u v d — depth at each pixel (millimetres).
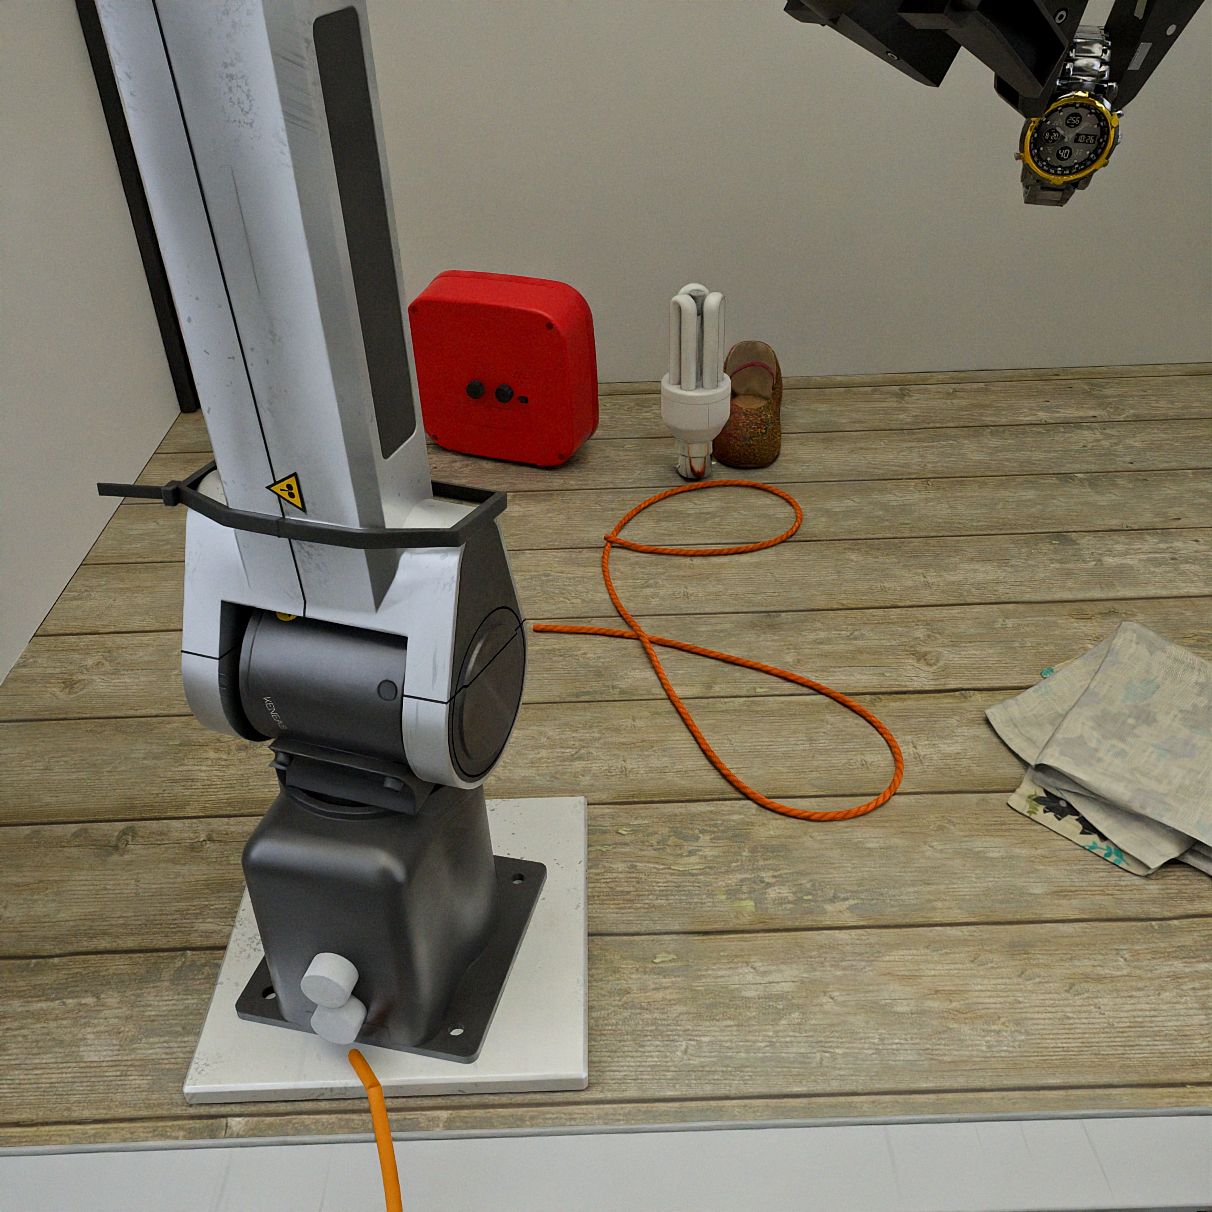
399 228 818
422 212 813
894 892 470
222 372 309
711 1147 387
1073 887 470
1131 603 631
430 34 751
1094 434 795
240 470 327
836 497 734
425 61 759
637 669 595
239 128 267
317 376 300
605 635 620
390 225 304
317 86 264
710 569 670
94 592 667
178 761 546
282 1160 388
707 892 473
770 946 450
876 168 802
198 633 362
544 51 757
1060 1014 422
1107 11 752
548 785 527
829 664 594
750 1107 395
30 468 635
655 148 792
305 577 342
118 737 562
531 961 436
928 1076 403
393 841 368
